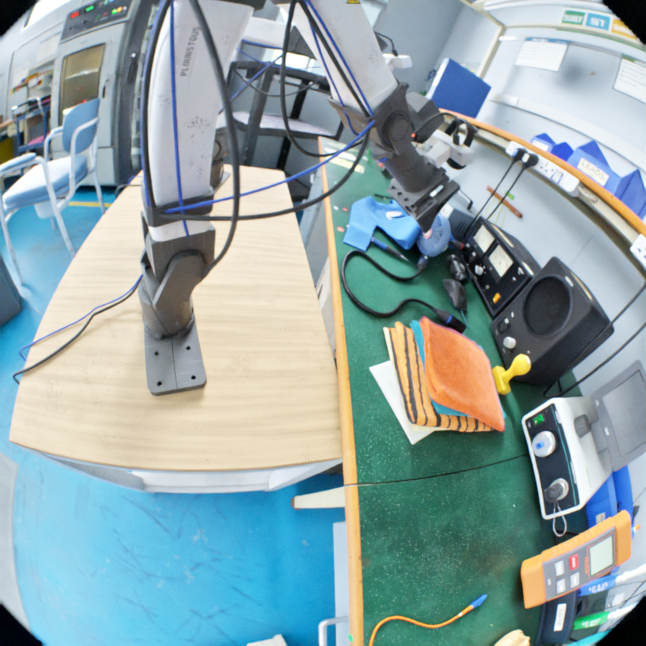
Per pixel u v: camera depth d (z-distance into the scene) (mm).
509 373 339
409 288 452
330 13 106
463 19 853
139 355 269
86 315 263
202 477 595
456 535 195
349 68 154
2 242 853
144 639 210
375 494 214
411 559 173
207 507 647
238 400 279
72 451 168
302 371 329
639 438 148
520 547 184
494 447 283
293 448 263
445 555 178
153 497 601
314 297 422
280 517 697
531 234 746
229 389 284
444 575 161
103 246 352
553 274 314
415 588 150
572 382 467
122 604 285
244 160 1261
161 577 427
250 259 436
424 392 296
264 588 512
